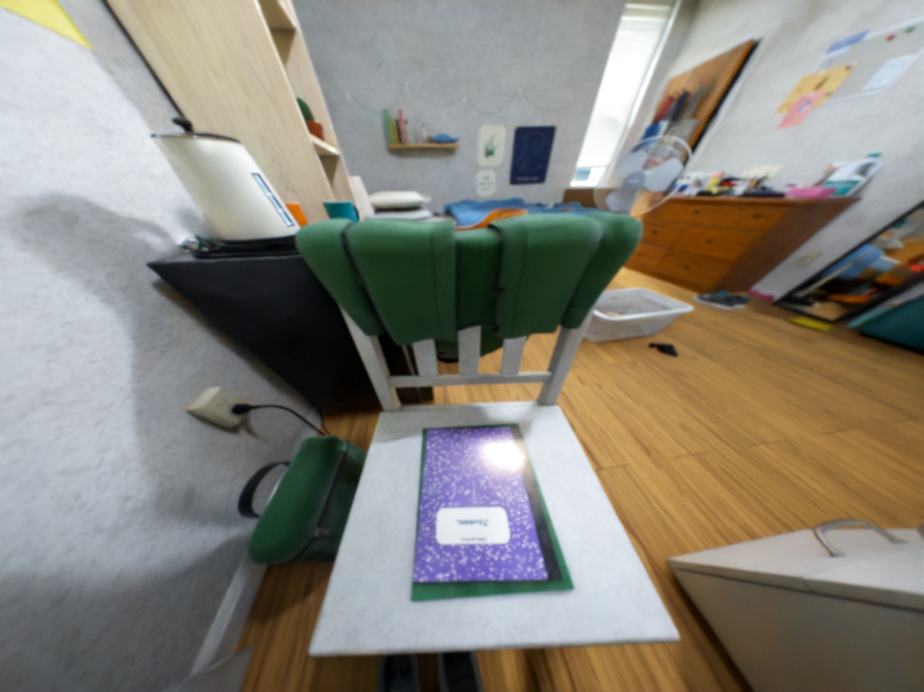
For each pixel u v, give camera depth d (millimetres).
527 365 1232
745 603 400
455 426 490
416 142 2023
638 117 2559
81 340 350
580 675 446
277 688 442
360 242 243
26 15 348
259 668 461
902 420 901
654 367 1195
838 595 297
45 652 281
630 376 1143
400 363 754
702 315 1656
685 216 1973
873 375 1111
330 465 491
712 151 2083
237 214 419
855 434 856
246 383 634
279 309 532
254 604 533
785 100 1643
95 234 385
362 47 1602
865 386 1053
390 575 302
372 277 266
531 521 336
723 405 981
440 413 520
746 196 1609
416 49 1640
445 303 296
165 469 426
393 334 316
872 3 1305
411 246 250
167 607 397
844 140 1454
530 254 256
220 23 476
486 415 512
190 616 427
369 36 1572
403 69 1701
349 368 737
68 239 354
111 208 411
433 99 1838
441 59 1689
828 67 1463
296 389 787
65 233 352
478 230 302
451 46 1651
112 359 380
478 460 414
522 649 473
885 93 1310
